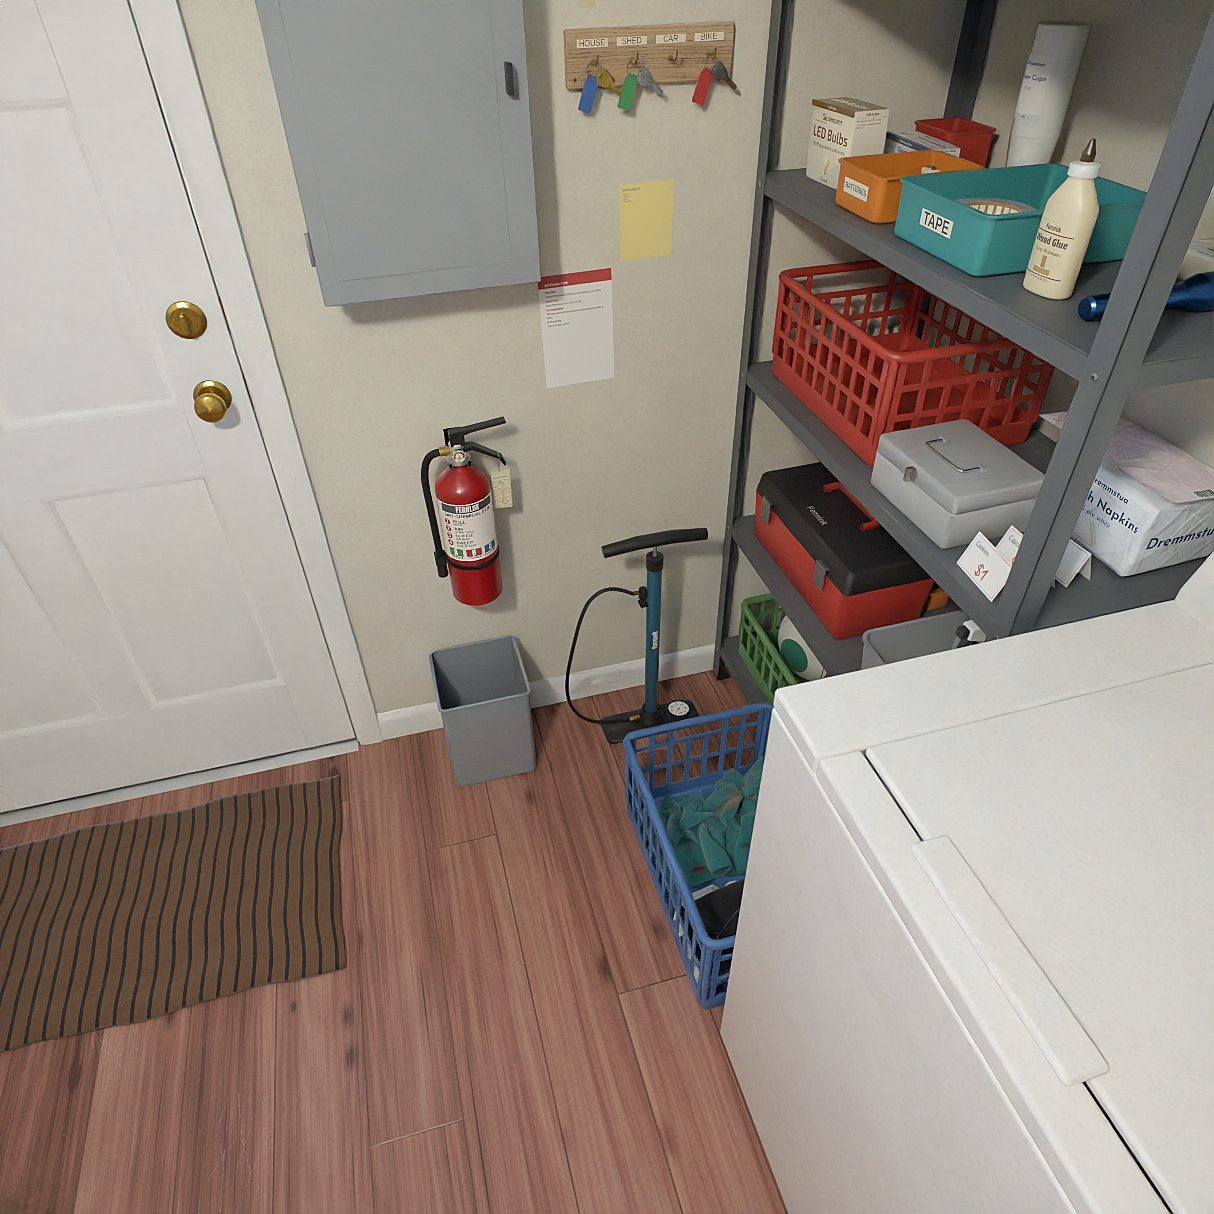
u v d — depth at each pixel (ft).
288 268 4.583
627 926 5.634
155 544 5.390
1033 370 4.413
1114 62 3.938
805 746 2.935
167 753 6.480
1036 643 3.267
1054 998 2.169
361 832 6.258
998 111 4.702
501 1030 5.124
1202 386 3.829
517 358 5.259
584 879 5.915
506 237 4.432
